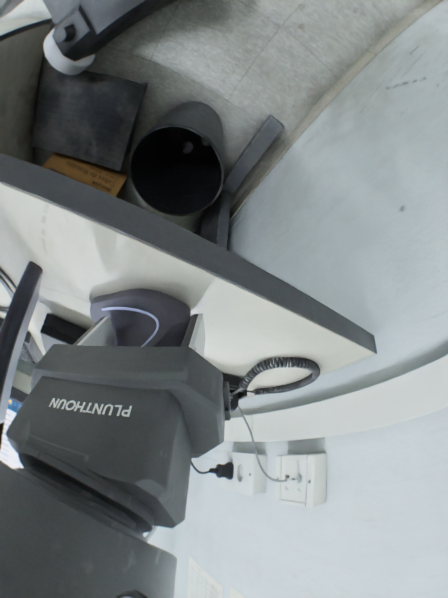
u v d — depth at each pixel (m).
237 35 0.440
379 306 0.298
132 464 0.061
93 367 0.097
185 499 0.082
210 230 0.826
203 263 0.156
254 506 0.371
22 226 0.119
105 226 0.126
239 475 0.403
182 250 0.150
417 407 0.190
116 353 0.106
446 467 0.138
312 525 0.255
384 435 0.229
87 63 0.397
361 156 0.391
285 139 0.717
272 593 0.228
